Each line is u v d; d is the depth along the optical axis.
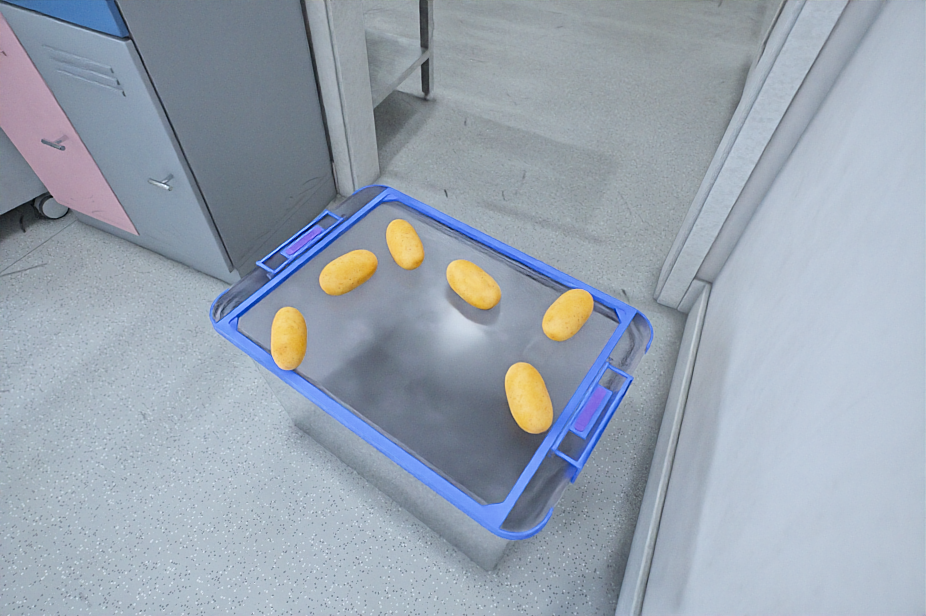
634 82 2.131
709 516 0.696
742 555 0.555
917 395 0.376
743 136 1.012
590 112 1.983
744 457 0.651
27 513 1.033
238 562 0.983
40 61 1.029
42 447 1.116
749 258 1.012
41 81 1.077
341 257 0.876
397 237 0.910
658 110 2.002
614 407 0.808
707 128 1.932
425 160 1.773
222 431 1.146
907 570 0.327
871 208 0.564
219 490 1.066
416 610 0.940
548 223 1.589
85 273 1.424
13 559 0.983
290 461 1.107
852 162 0.670
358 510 1.047
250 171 1.258
